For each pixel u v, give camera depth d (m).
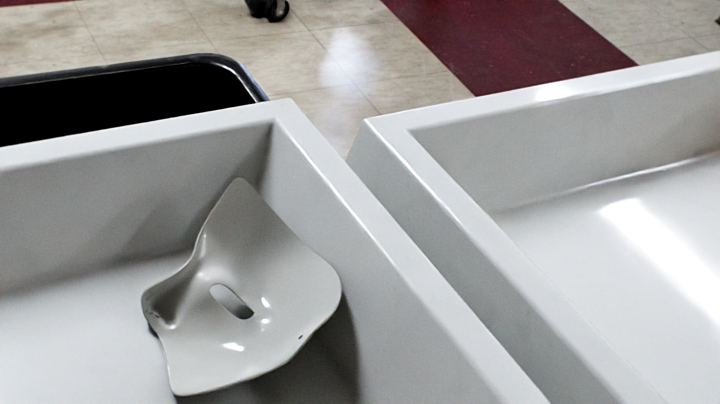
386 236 0.739
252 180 0.842
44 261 0.768
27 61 2.580
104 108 1.189
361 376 0.718
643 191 0.974
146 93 1.204
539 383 0.704
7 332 0.723
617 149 0.978
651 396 0.646
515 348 0.722
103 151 0.777
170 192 0.808
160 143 0.798
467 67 2.864
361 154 0.868
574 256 0.880
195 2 2.955
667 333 0.816
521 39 3.047
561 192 0.951
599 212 0.937
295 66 2.740
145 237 0.804
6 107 1.130
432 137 0.870
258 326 0.742
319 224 0.779
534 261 0.867
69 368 0.704
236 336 0.740
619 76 0.983
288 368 0.731
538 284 0.719
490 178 0.908
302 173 0.805
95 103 1.180
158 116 1.231
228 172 0.830
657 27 3.241
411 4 3.135
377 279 0.724
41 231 0.763
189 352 0.728
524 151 0.922
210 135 0.817
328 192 0.778
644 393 0.647
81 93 1.164
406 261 0.719
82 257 0.782
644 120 0.989
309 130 0.836
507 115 0.906
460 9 3.153
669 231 0.928
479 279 0.749
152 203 0.803
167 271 0.796
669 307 0.842
